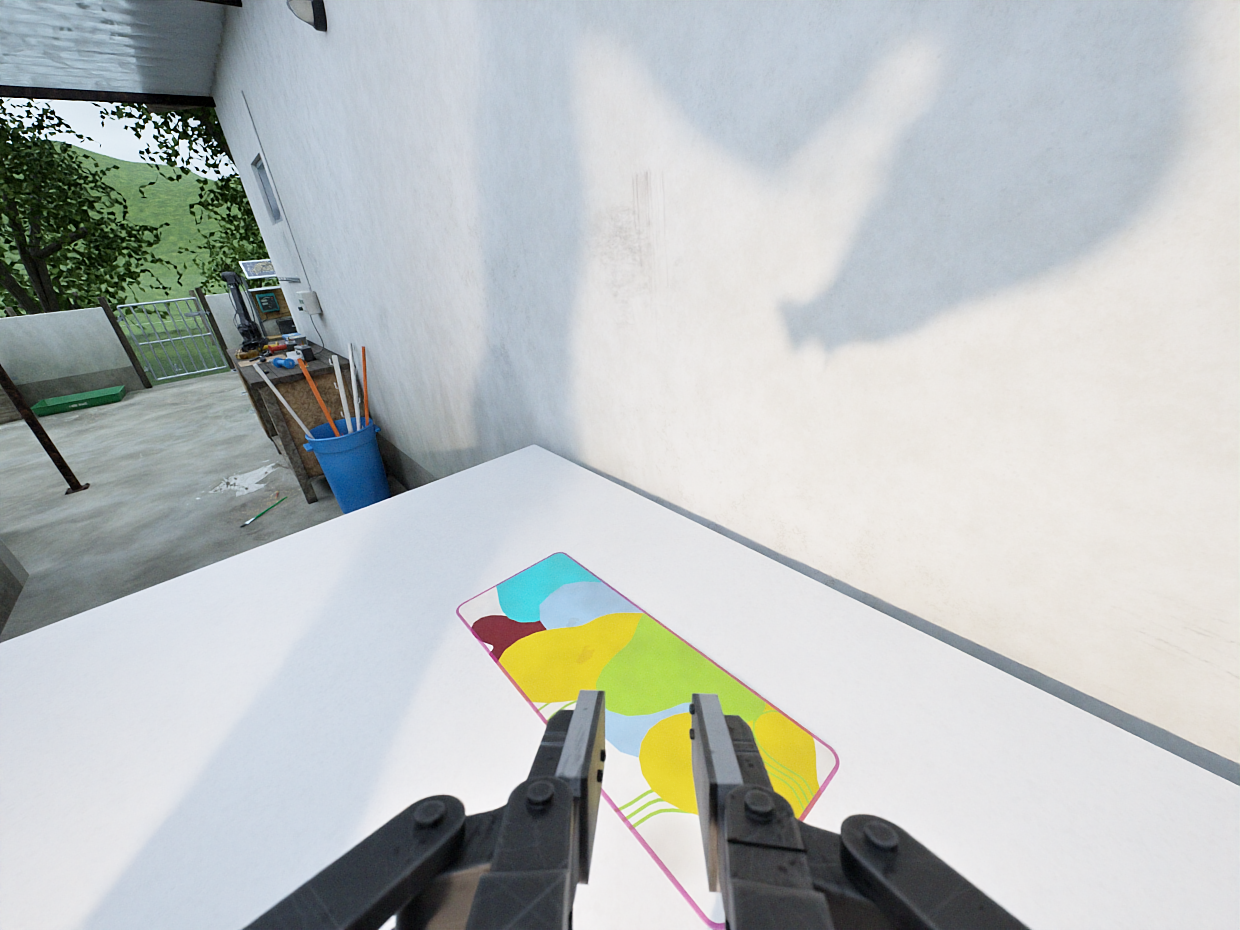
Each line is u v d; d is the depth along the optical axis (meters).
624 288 0.984
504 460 1.377
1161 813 0.473
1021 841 0.461
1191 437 0.465
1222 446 0.452
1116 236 0.456
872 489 0.730
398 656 0.736
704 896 0.441
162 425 5.104
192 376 7.393
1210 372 0.442
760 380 0.813
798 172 0.651
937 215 0.553
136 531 3.015
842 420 0.728
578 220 1.017
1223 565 0.479
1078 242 0.476
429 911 0.075
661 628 0.743
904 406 0.653
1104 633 0.573
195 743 0.628
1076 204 0.468
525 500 1.152
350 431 2.756
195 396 6.182
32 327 5.989
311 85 1.932
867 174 0.591
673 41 0.720
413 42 1.257
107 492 3.606
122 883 0.489
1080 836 0.461
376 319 2.391
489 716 0.630
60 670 0.766
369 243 2.072
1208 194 0.409
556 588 0.848
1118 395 0.493
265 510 3.097
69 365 6.285
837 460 0.757
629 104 0.818
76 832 0.538
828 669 0.654
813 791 0.514
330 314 3.138
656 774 0.543
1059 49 0.442
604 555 0.928
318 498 3.234
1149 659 0.549
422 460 2.673
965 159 0.518
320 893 0.067
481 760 0.576
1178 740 0.555
